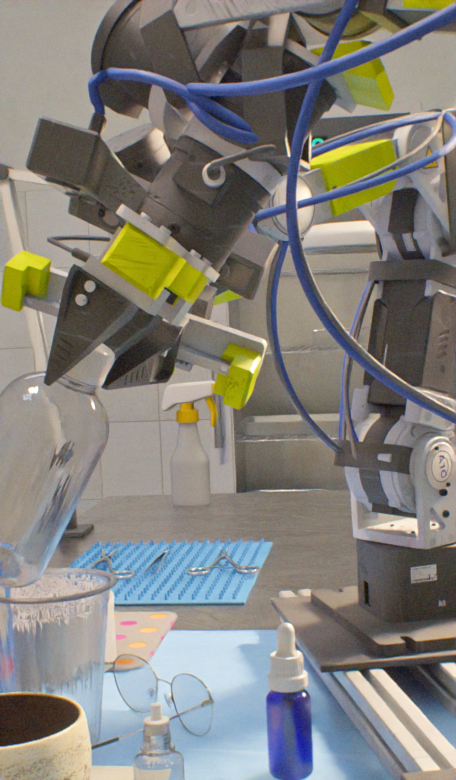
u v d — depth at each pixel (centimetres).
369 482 92.6
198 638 106.4
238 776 74.5
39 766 58.3
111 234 77.1
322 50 58.1
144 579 129.2
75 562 138.8
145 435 376.3
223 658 100.0
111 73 60.7
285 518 165.5
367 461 92.0
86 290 57.9
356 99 61.4
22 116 373.5
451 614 92.8
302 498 182.2
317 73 48.3
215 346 72.2
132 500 187.7
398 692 80.1
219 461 321.4
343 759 76.5
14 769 57.7
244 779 74.0
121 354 66.3
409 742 70.9
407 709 76.7
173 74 58.4
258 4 56.3
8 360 380.4
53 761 58.8
